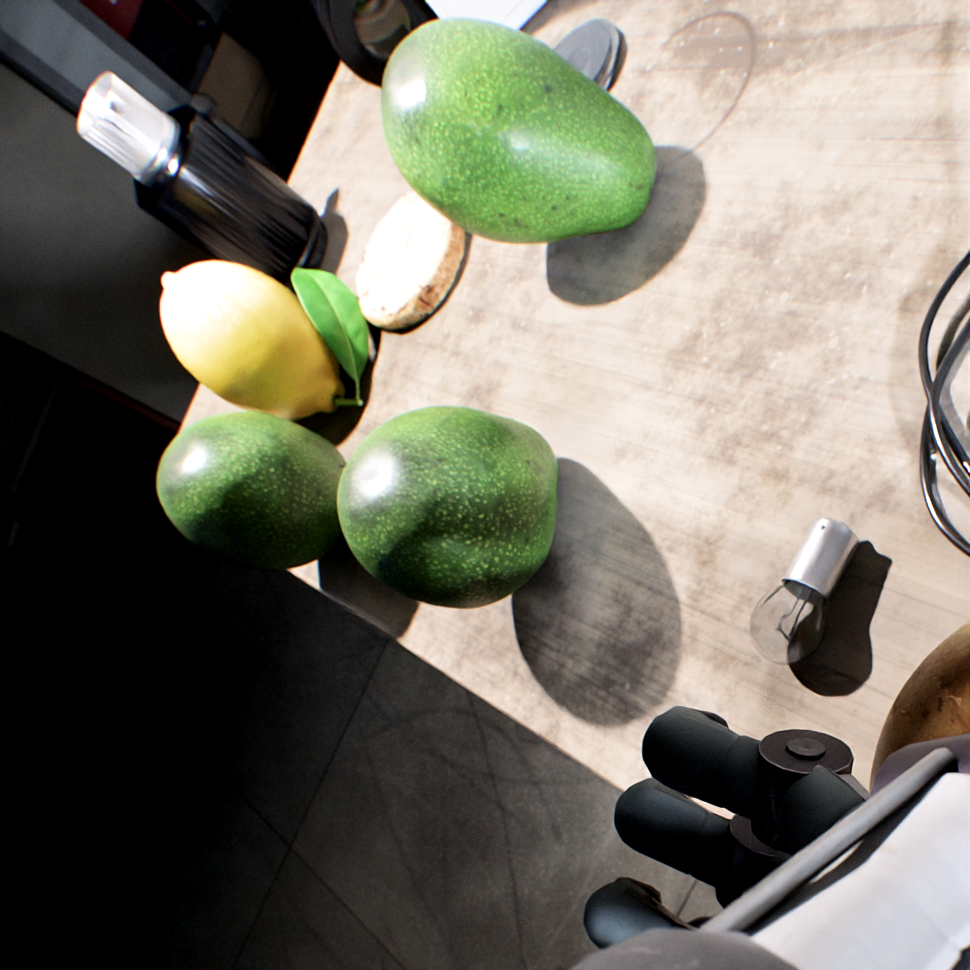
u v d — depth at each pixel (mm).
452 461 236
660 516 281
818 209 270
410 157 279
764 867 126
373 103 441
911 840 59
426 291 367
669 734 122
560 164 280
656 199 311
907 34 264
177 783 1911
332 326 378
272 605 1840
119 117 361
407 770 1494
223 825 1777
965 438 228
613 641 281
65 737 2271
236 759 1799
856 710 230
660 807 136
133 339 1346
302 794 1648
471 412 254
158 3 1188
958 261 239
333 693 1657
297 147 1630
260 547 318
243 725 1810
